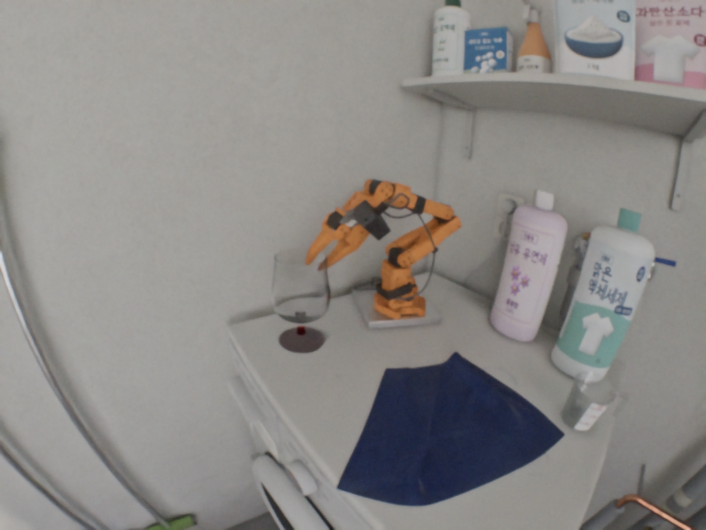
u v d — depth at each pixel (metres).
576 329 0.397
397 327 0.559
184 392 0.549
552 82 0.345
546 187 0.584
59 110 0.248
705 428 0.289
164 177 0.409
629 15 0.221
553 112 0.513
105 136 0.316
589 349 0.376
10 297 0.243
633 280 0.314
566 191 0.545
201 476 0.639
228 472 0.700
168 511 0.587
